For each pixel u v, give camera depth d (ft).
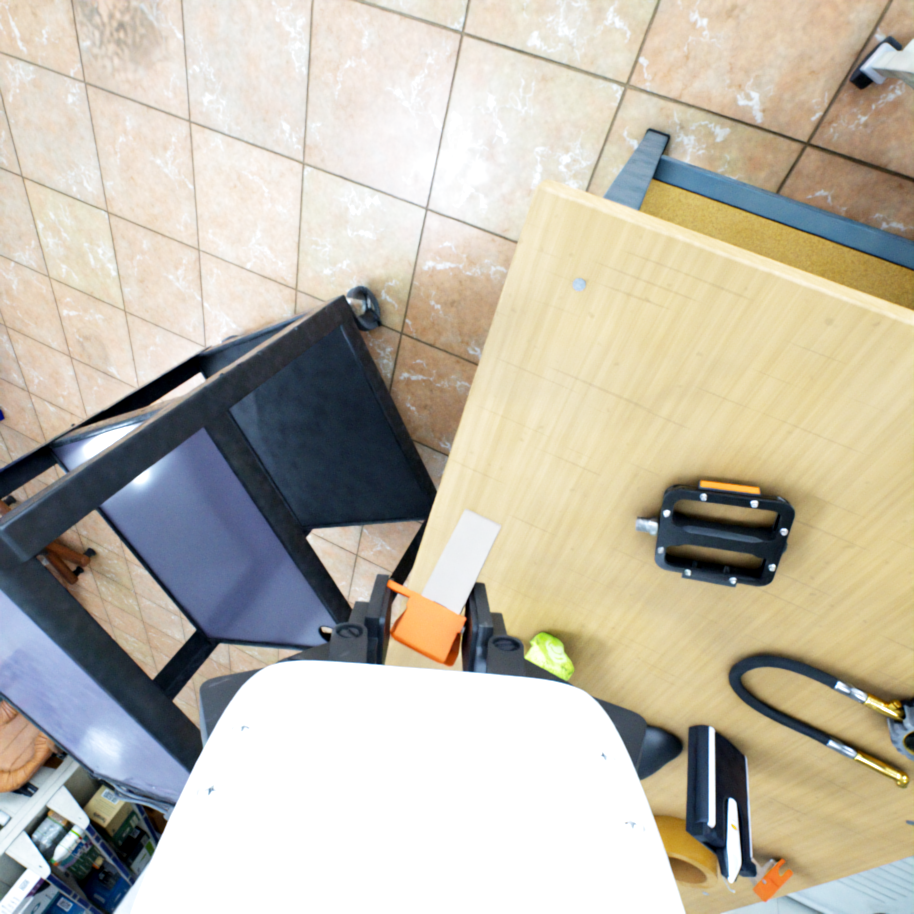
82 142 4.981
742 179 3.296
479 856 0.295
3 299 6.804
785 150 3.141
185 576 4.347
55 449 3.977
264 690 0.440
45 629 2.284
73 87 4.685
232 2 3.811
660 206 2.862
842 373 1.221
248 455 3.304
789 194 3.251
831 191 3.167
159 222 5.174
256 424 5.344
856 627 1.590
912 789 1.881
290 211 4.583
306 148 4.217
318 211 4.487
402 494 5.116
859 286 2.729
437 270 4.392
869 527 1.401
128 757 3.175
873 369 1.192
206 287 5.417
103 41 4.339
